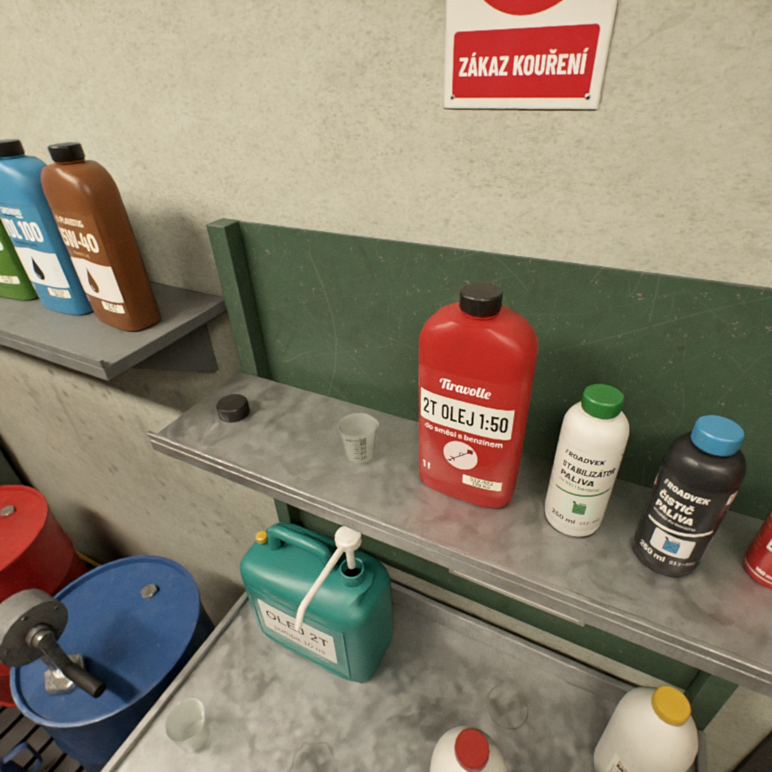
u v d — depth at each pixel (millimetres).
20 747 1313
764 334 454
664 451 563
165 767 746
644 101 429
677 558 450
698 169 437
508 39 447
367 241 597
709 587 460
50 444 1564
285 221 676
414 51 491
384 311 641
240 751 759
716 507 409
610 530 517
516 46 447
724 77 397
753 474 529
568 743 751
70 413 1362
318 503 558
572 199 496
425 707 799
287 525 869
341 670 819
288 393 748
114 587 1234
